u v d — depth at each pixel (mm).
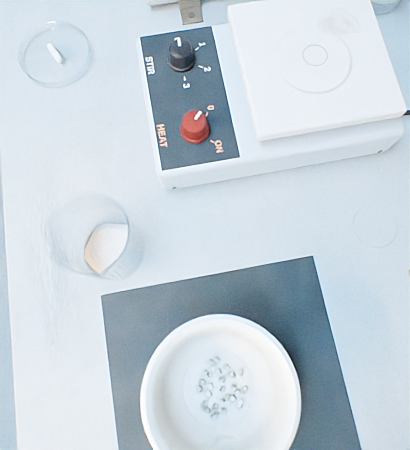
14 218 425
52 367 388
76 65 473
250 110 364
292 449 369
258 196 433
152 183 436
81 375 386
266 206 431
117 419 374
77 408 379
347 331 399
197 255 417
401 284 411
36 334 395
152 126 389
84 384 384
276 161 396
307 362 388
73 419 376
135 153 445
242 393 356
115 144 448
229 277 408
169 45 410
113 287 408
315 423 374
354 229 425
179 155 380
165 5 495
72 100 461
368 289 409
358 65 370
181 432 336
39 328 397
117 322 396
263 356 349
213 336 359
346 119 356
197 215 428
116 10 492
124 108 459
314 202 432
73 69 471
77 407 379
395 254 419
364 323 401
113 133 451
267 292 405
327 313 400
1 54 475
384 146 414
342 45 375
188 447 325
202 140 381
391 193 436
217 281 407
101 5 494
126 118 456
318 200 433
